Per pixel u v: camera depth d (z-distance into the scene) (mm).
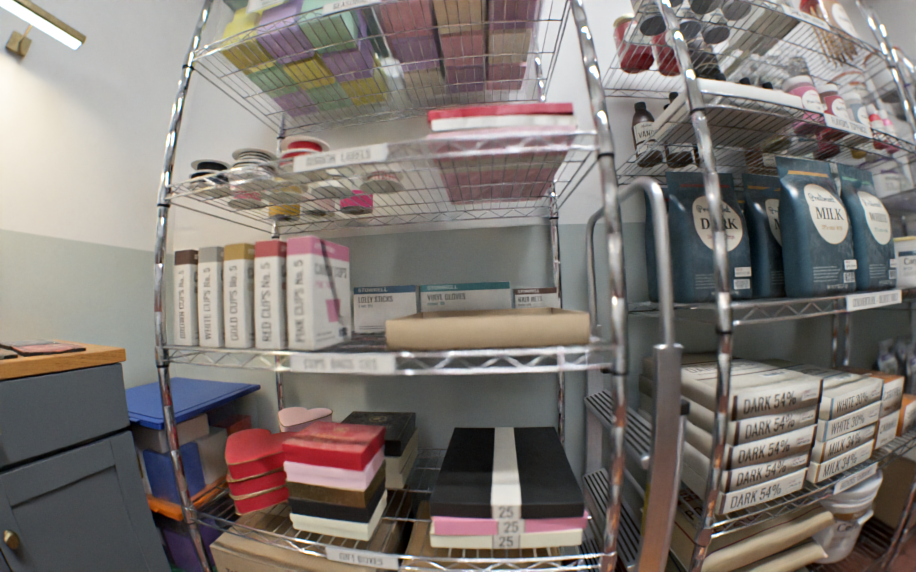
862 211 439
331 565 542
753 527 497
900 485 430
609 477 455
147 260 949
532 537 483
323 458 522
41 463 292
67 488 333
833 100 459
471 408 941
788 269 510
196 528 525
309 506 518
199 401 749
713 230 453
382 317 823
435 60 732
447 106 950
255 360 1015
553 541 479
